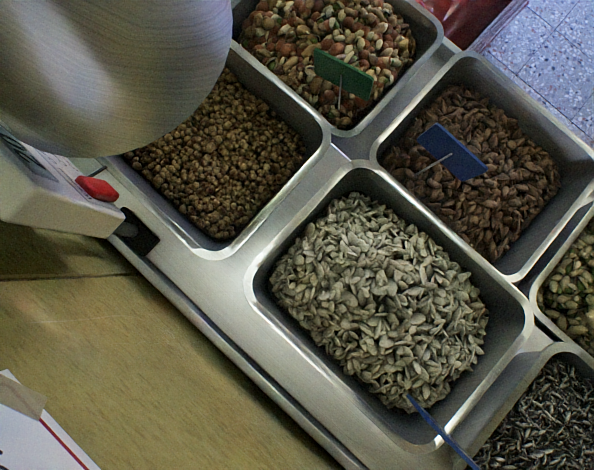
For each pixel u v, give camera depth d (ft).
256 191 1.337
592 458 1.122
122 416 0.646
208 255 1.171
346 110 1.582
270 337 1.364
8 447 0.433
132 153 1.323
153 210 1.188
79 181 0.817
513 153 1.604
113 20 0.435
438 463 1.310
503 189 1.532
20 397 0.508
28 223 0.644
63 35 0.421
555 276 1.481
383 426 1.109
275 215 1.420
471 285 1.244
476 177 1.549
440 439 1.105
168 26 0.487
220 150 1.306
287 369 1.350
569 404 1.149
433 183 1.533
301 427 1.280
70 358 0.667
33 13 0.400
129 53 0.467
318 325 1.164
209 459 0.738
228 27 0.616
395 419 1.203
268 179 1.318
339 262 1.152
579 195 1.486
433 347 1.151
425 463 1.310
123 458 0.566
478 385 1.126
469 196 1.548
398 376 1.138
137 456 0.592
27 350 0.598
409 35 1.631
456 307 1.180
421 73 1.791
